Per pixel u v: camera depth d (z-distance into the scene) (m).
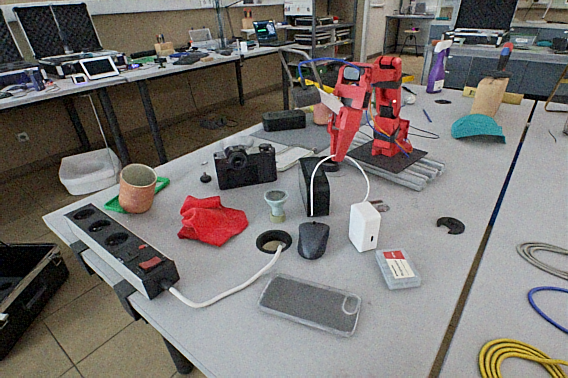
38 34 2.095
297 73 4.554
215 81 3.629
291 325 0.445
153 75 2.077
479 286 0.494
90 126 2.726
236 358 0.406
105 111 2.005
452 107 1.271
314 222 0.593
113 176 2.241
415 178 0.728
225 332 0.438
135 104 2.978
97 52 2.190
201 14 3.220
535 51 2.288
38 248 1.441
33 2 2.131
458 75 3.938
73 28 2.240
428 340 0.420
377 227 0.540
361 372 0.386
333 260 0.552
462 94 1.431
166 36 3.005
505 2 2.627
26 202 2.109
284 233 0.617
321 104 1.067
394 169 0.755
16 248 1.443
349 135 0.548
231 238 0.610
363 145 0.879
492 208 0.672
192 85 3.405
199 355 0.410
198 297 0.491
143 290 0.479
